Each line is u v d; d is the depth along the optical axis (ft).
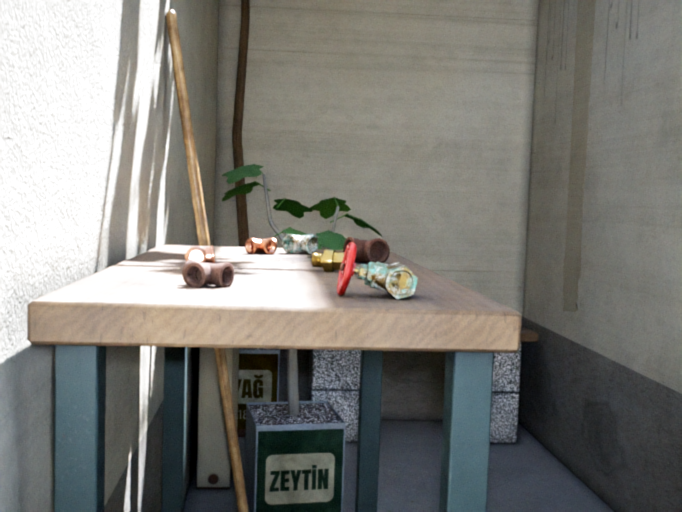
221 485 8.366
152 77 5.167
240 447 9.793
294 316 2.487
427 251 11.129
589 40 9.129
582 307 9.137
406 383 11.247
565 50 9.901
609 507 8.241
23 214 2.583
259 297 2.695
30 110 2.627
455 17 10.916
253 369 10.134
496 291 11.254
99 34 3.607
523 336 10.183
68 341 2.436
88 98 3.430
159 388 5.895
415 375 11.249
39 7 2.695
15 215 2.504
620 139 8.250
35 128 2.687
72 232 3.219
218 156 10.793
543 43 10.730
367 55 10.856
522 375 11.238
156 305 2.458
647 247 7.590
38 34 2.692
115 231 4.094
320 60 10.809
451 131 11.030
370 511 5.270
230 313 2.470
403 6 10.847
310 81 10.819
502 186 11.148
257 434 6.794
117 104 4.057
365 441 5.231
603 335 8.539
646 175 7.651
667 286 7.186
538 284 10.667
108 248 3.932
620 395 8.087
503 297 11.269
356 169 10.961
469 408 2.624
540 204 10.675
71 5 3.108
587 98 9.142
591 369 8.833
